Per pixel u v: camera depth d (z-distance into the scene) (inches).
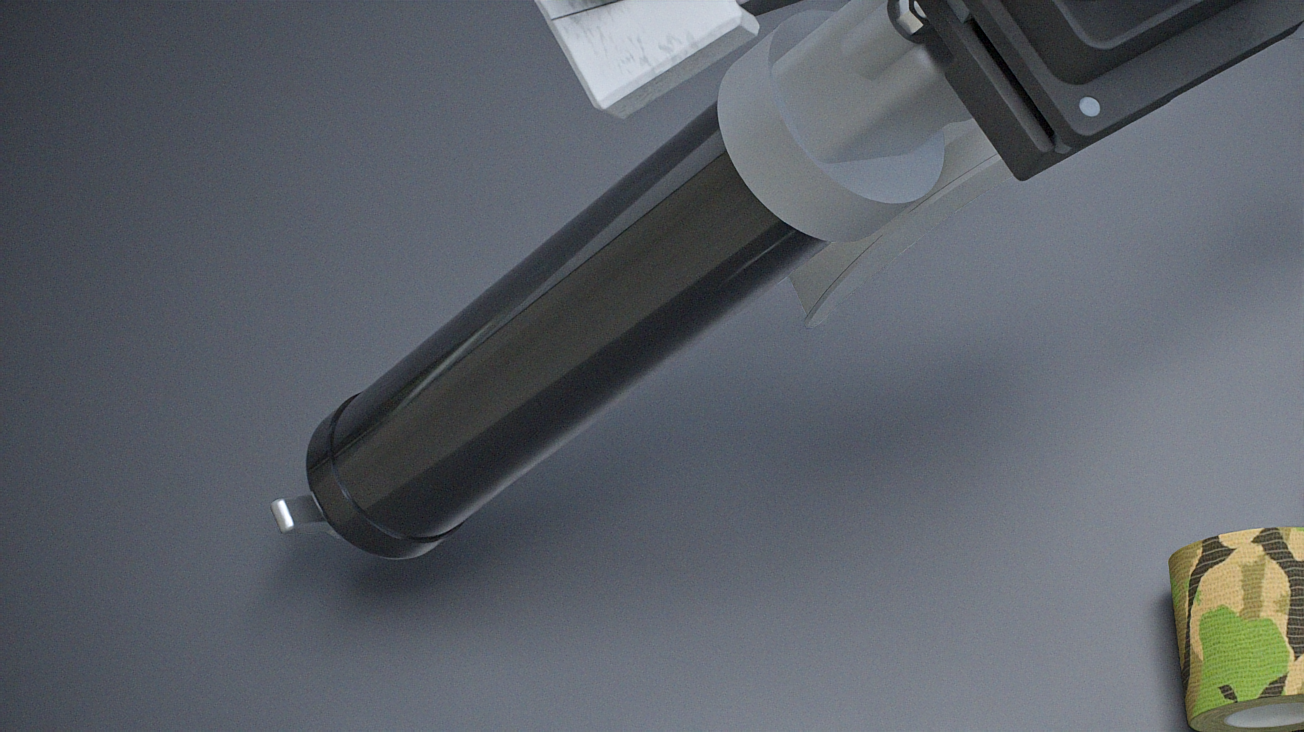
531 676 44.61
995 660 44.39
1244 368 45.29
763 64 36.53
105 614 45.09
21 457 45.72
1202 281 45.64
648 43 30.36
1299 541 42.65
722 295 38.16
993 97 33.64
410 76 46.93
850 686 44.39
